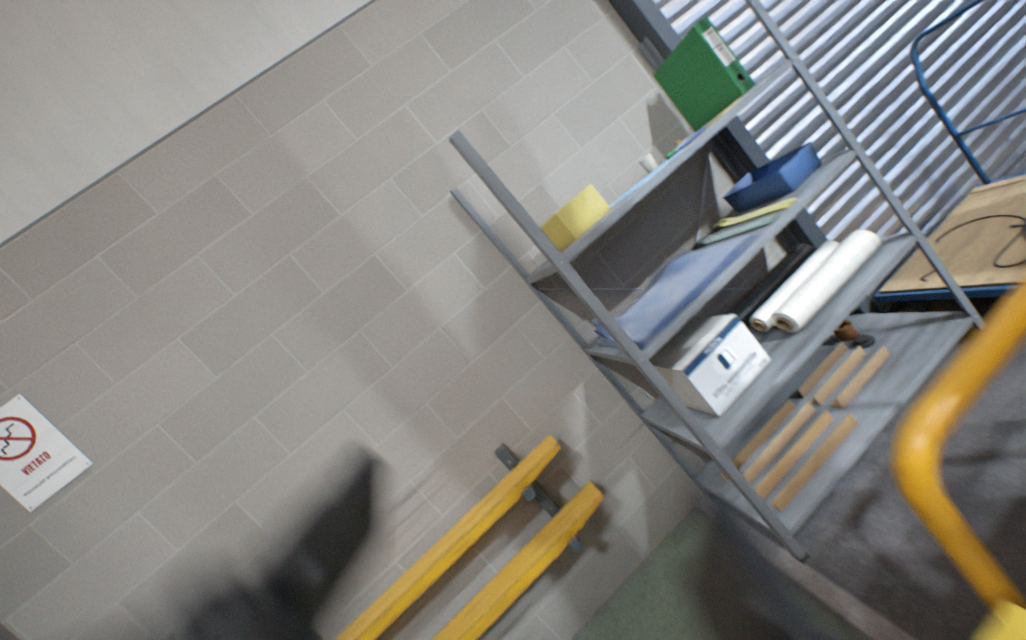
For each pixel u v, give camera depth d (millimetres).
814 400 1584
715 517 92
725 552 85
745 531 86
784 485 1378
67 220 1329
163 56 1396
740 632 77
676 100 1662
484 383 1576
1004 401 1225
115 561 1327
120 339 1348
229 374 1407
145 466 1351
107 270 1346
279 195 1454
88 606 1309
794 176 1398
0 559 1269
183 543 1366
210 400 1393
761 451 1566
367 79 1524
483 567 1554
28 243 1307
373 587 1476
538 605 1591
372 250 1510
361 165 1511
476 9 1613
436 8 1582
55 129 1330
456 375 1556
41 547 1290
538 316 1625
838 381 1568
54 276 1318
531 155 1639
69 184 1333
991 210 1676
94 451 1325
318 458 1454
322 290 1473
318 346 1464
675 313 1213
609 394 1673
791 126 1809
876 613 1033
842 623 1064
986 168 1987
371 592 1475
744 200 1592
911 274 1697
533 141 1642
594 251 1679
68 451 1308
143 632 63
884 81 1897
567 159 1668
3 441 1276
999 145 2013
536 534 1521
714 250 1417
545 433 1616
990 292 1391
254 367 1423
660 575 1565
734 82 1415
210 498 1385
